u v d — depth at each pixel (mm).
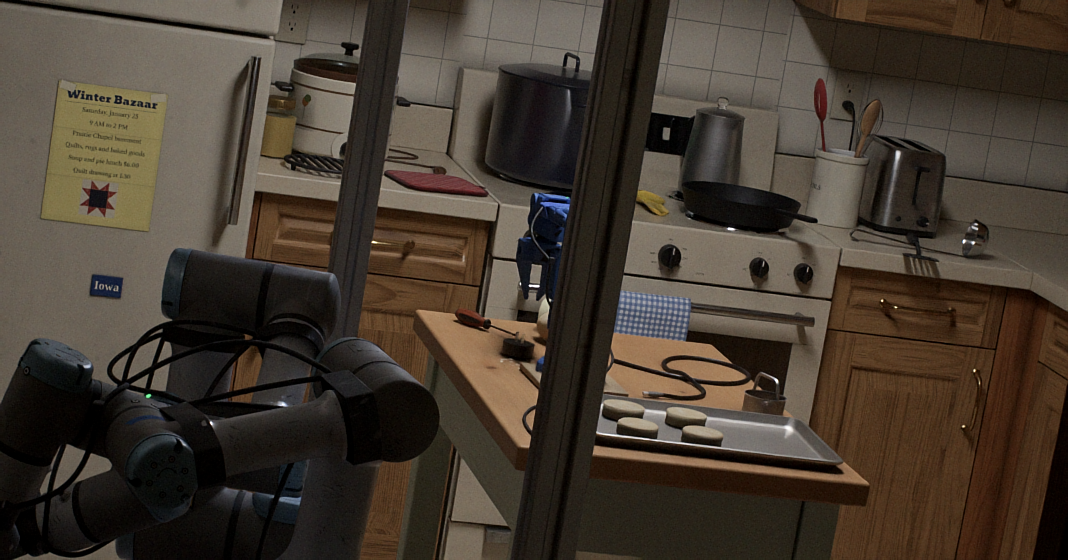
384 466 6264
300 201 6106
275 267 3003
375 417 2567
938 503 6550
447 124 6745
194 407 2589
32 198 5867
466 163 6654
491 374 4672
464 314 5018
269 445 2550
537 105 6406
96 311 5942
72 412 2585
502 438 4337
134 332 5967
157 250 5942
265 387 2625
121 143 5881
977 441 6547
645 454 4309
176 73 5876
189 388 2995
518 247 4881
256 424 2552
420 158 6612
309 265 6154
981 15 6663
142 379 5991
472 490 6276
